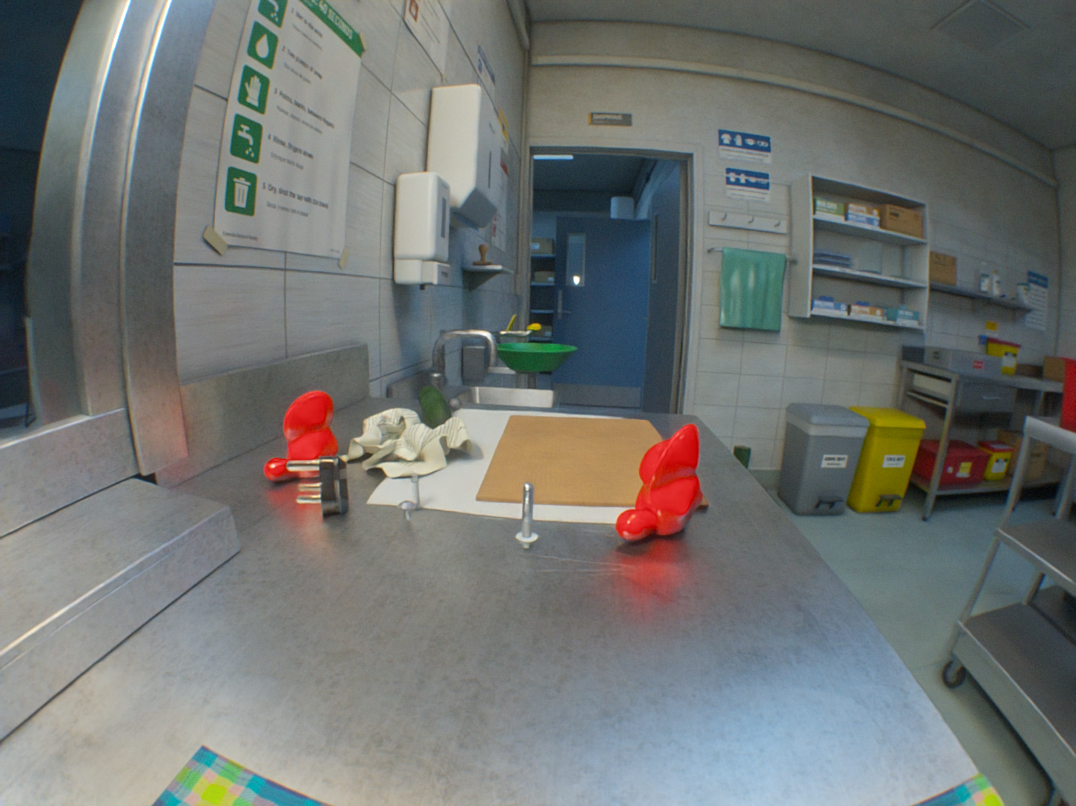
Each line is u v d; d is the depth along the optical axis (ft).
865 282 7.422
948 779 0.266
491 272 4.811
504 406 2.448
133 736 0.328
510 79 6.074
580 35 7.206
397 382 3.073
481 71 4.424
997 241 6.578
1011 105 4.930
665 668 0.621
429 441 1.522
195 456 1.233
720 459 1.644
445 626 0.724
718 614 0.750
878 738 0.388
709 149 7.415
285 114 1.523
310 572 0.838
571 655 0.662
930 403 7.671
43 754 0.208
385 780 0.398
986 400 5.697
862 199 7.024
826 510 7.156
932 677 2.925
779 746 0.429
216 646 0.564
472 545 1.016
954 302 7.136
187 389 1.194
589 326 15.392
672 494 1.035
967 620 2.778
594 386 15.778
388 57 2.305
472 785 0.408
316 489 1.160
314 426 1.321
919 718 0.392
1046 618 2.291
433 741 0.473
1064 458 6.175
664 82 7.231
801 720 0.466
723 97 7.130
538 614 0.772
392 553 0.954
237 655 0.559
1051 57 2.729
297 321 1.892
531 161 8.162
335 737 0.451
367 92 2.166
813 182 6.781
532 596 0.828
